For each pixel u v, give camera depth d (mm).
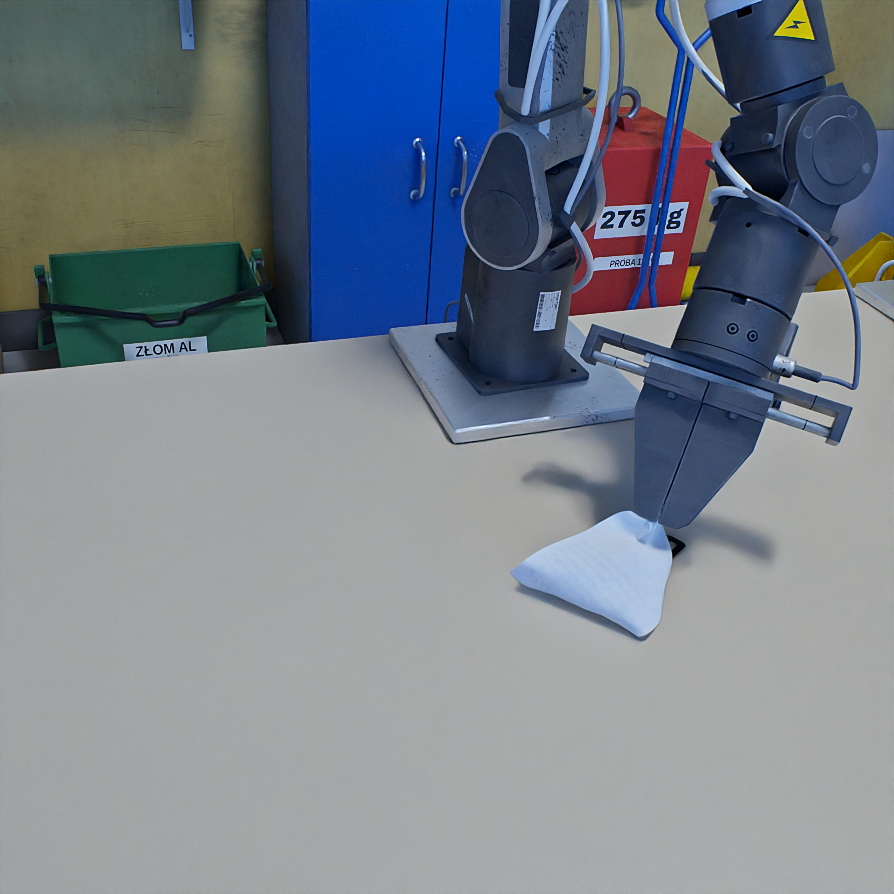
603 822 409
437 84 1725
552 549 519
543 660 485
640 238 2049
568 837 402
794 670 491
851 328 838
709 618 519
